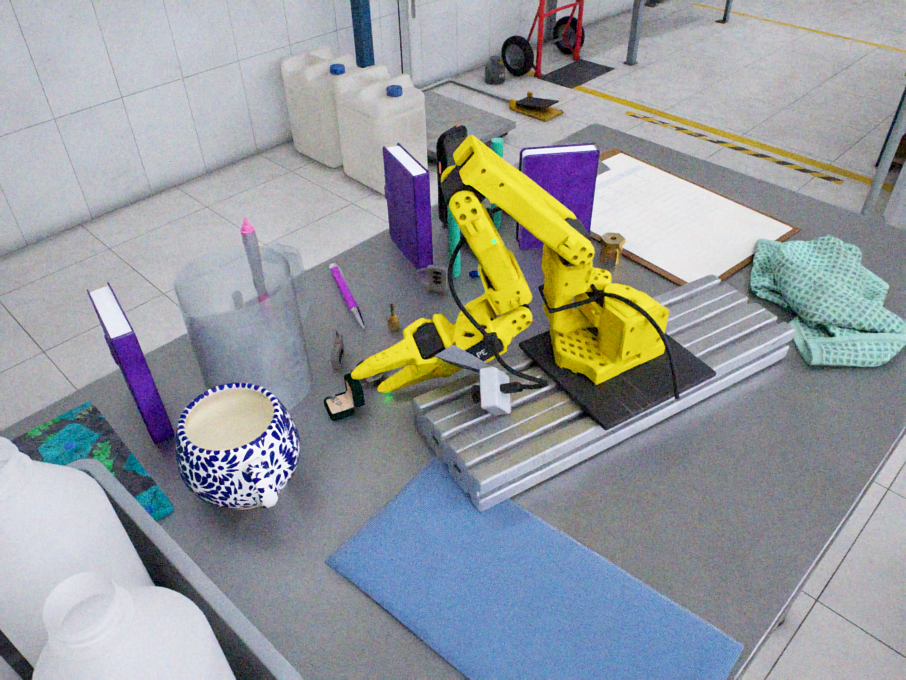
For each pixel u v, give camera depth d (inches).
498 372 25.05
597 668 20.36
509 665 20.46
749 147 121.40
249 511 24.89
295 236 102.34
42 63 92.81
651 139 124.25
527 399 26.56
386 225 104.11
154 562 19.51
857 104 134.85
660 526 24.11
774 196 40.79
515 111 134.30
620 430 26.41
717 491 25.15
